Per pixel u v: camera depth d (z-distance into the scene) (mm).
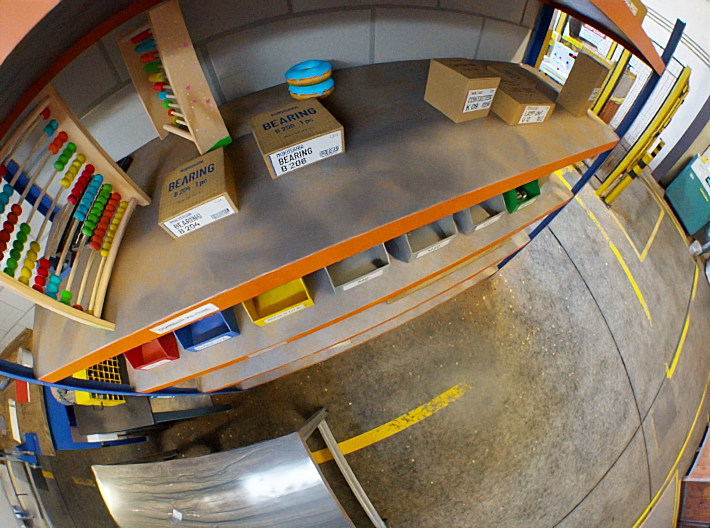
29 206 298
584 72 367
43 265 154
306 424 830
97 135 348
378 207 323
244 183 352
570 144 411
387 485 1075
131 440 953
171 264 294
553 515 752
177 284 281
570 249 1726
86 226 237
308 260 302
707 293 1255
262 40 399
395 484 1075
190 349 535
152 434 1143
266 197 337
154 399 1130
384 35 490
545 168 384
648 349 1210
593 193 2044
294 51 457
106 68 246
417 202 326
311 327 600
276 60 460
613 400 1098
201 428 1214
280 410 1301
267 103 462
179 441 1150
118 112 346
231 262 293
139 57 267
